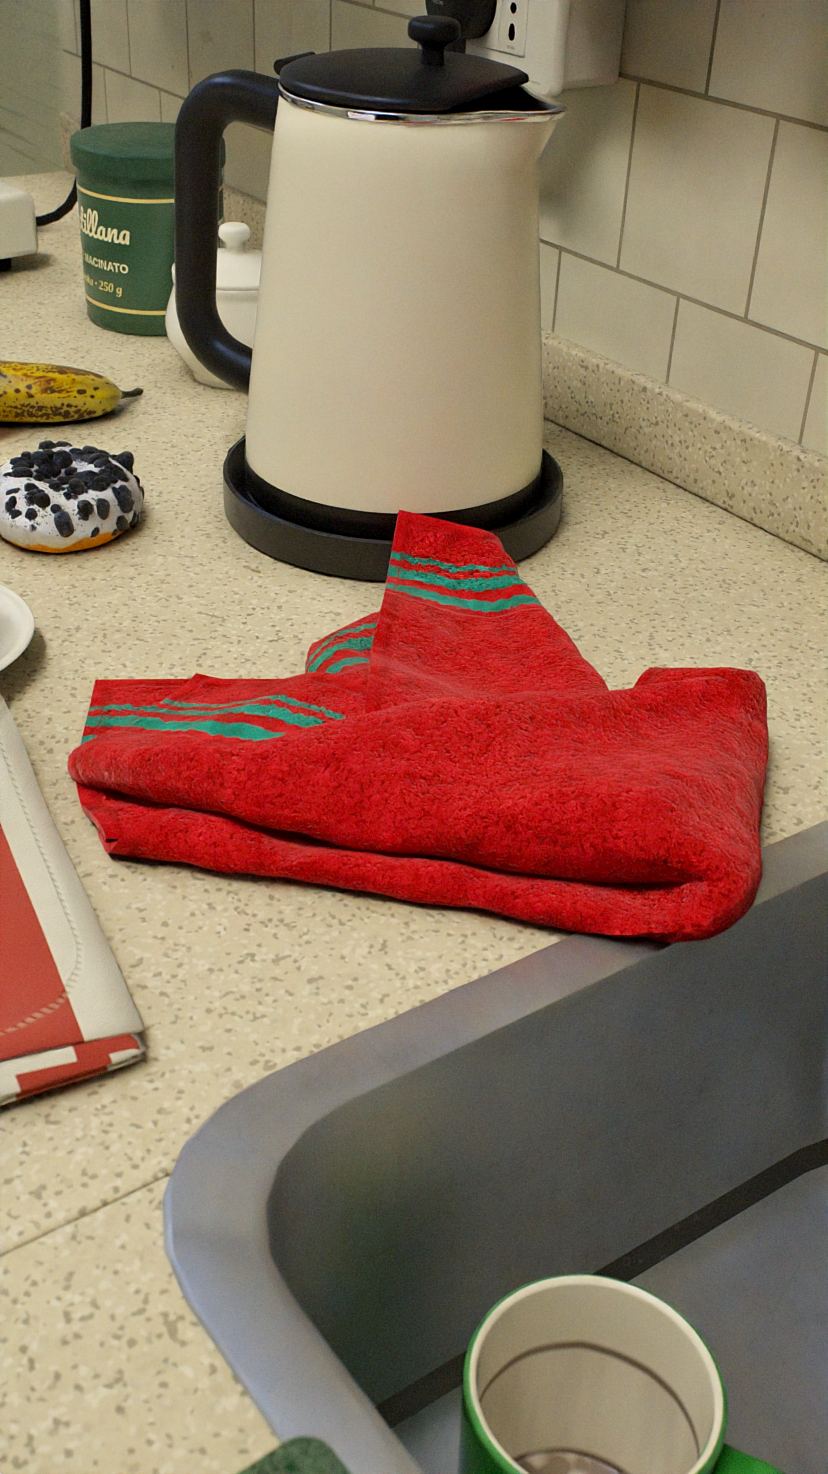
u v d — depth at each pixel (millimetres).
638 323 882
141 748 577
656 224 849
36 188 1371
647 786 551
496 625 722
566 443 930
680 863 540
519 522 782
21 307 1101
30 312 1092
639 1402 523
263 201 1173
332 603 751
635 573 790
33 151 1507
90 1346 405
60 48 1396
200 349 847
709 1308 610
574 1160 563
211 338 844
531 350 763
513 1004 515
